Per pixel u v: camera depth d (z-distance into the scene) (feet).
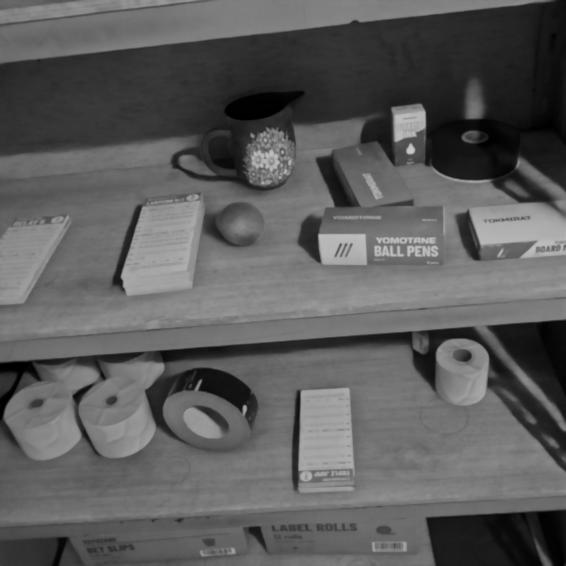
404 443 3.523
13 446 3.819
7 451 3.794
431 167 3.287
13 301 2.767
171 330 2.600
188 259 2.727
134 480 3.532
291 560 4.409
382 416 3.685
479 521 4.462
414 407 3.710
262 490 3.392
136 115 3.533
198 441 3.599
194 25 1.899
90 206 3.377
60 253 3.054
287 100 3.206
